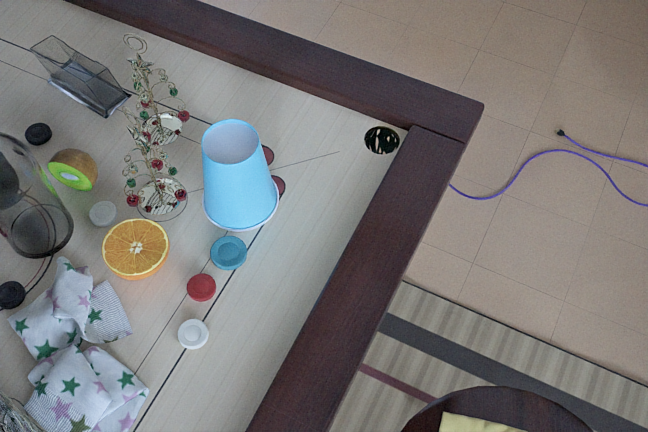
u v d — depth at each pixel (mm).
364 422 1323
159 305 739
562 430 884
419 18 1880
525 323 1430
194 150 843
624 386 1355
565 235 1534
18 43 936
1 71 910
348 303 717
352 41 1838
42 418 674
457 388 1356
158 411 682
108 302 739
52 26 952
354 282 730
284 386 673
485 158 1642
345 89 864
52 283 753
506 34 1847
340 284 729
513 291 1467
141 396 686
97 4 948
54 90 893
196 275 748
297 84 883
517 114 1709
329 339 698
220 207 757
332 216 794
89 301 728
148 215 796
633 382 1359
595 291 1465
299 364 685
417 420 892
